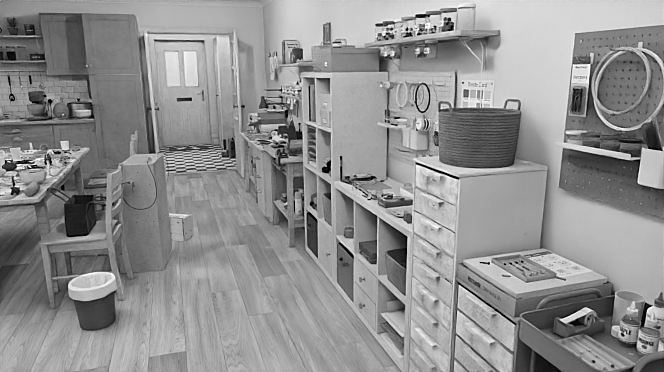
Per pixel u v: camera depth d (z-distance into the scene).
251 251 4.075
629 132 1.537
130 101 6.210
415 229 2.151
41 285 3.466
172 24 6.680
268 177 4.740
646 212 1.505
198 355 2.590
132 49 6.075
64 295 3.309
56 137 6.034
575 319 1.496
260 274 3.613
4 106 6.282
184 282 3.490
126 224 3.581
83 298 2.763
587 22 1.685
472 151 1.849
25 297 3.283
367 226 2.944
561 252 1.891
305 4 4.931
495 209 1.861
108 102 6.134
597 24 1.647
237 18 6.923
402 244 2.638
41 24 5.936
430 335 2.104
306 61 4.619
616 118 1.580
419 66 2.825
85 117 6.116
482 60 2.198
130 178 3.507
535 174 1.882
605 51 1.596
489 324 1.683
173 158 8.498
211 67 9.711
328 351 2.614
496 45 2.156
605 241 1.691
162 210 3.784
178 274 3.629
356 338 2.737
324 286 3.401
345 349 2.631
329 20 4.269
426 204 2.037
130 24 6.005
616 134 1.583
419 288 2.111
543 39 1.886
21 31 6.159
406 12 2.919
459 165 1.888
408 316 2.305
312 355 2.579
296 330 2.829
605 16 1.615
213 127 9.989
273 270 3.682
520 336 1.446
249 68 7.132
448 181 1.857
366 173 3.214
